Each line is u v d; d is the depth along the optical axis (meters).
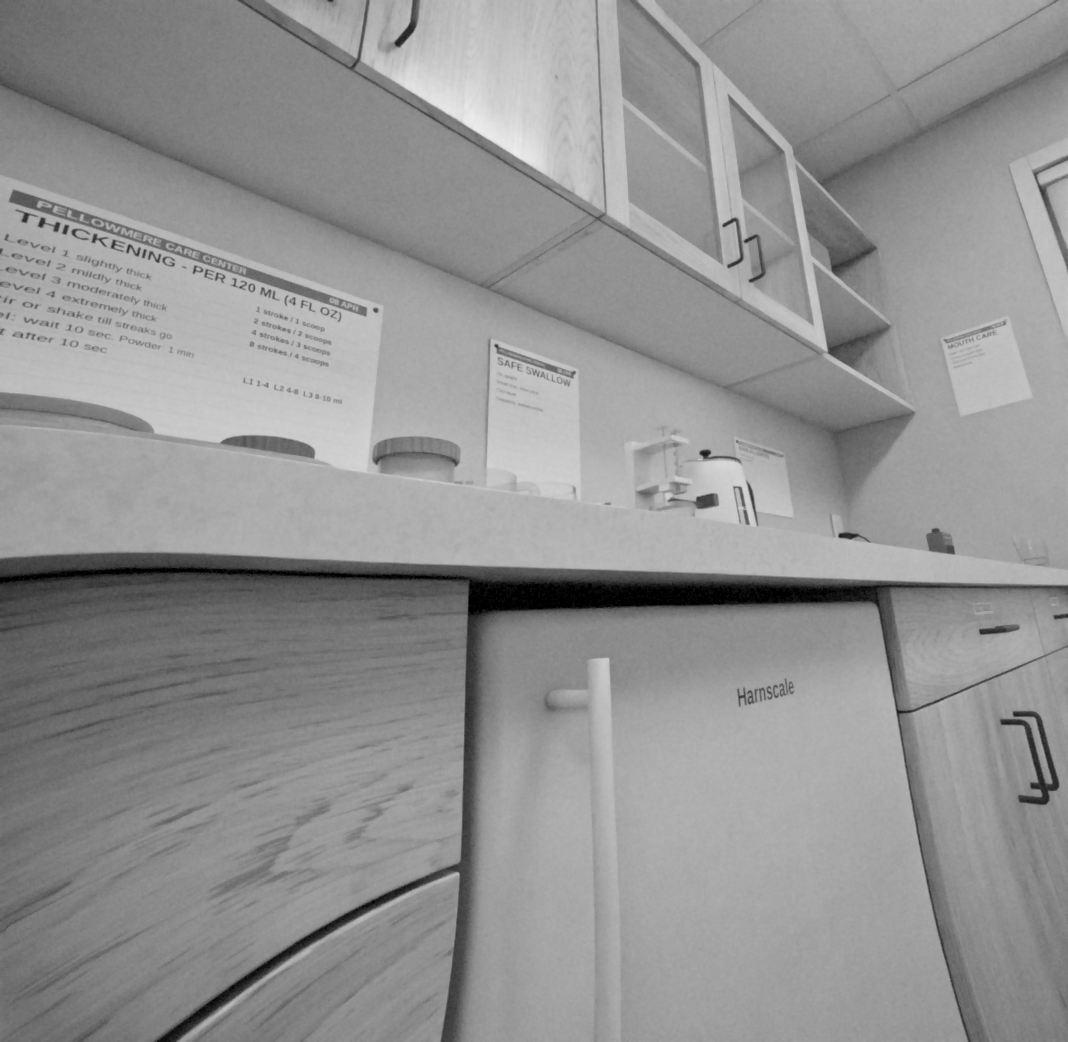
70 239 0.732
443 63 0.825
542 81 0.983
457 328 1.121
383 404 0.971
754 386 1.787
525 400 1.189
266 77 0.729
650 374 1.529
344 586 0.284
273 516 0.238
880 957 0.542
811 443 2.132
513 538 0.320
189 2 0.651
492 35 0.920
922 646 0.794
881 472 2.163
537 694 0.354
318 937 0.249
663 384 1.560
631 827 0.378
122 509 0.205
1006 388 1.972
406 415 0.996
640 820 0.384
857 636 0.680
